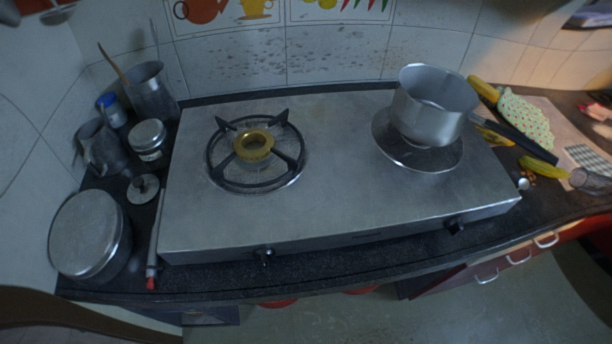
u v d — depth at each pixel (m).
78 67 0.550
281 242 0.409
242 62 0.705
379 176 0.481
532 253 0.973
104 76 0.640
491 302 1.103
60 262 0.370
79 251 0.389
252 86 0.774
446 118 0.411
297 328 1.098
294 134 0.549
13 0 0.355
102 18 0.501
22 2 0.367
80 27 0.495
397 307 1.141
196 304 0.440
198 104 0.757
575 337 0.942
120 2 0.485
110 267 0.414
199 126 0.572
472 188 0.461
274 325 1.106
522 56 0.753
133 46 0.596
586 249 1.206
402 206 0.441
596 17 0.638
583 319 0.988
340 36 0.680
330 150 0.522
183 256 0.411
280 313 1.141
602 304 1.029
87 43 0.539
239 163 0.497
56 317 0.384
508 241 0.472
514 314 1.041
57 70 0.458
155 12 0.539
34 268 0.357
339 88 0.795
